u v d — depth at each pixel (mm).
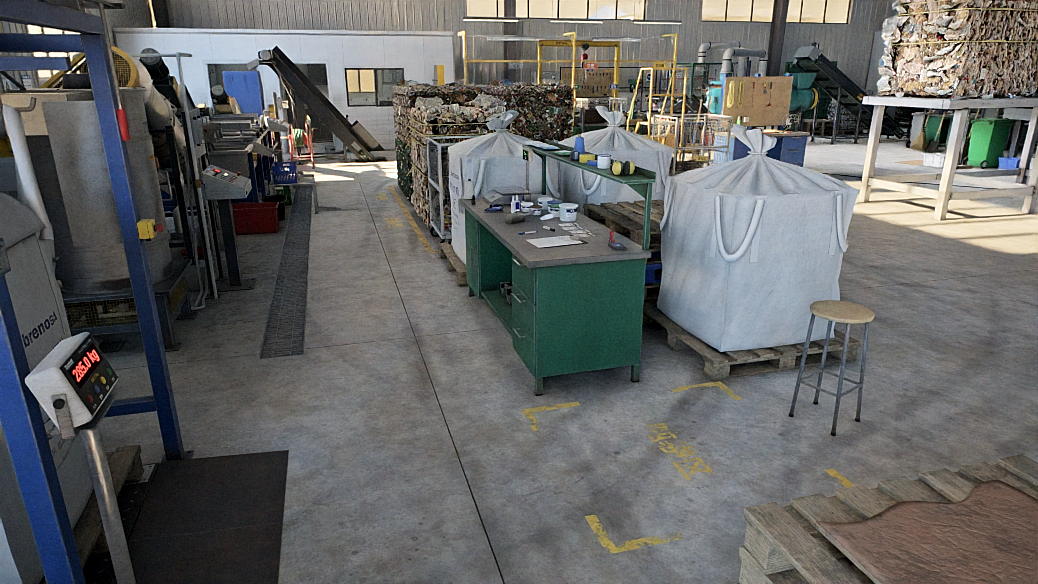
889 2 23725
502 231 4333
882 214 8868
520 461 3287
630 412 3754
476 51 20308
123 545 1854
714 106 16567
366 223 8476
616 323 3948
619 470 3210
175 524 2791
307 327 5027
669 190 4589
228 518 2848
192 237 5991
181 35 14445
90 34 2641
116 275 4409
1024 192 8737
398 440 3480
